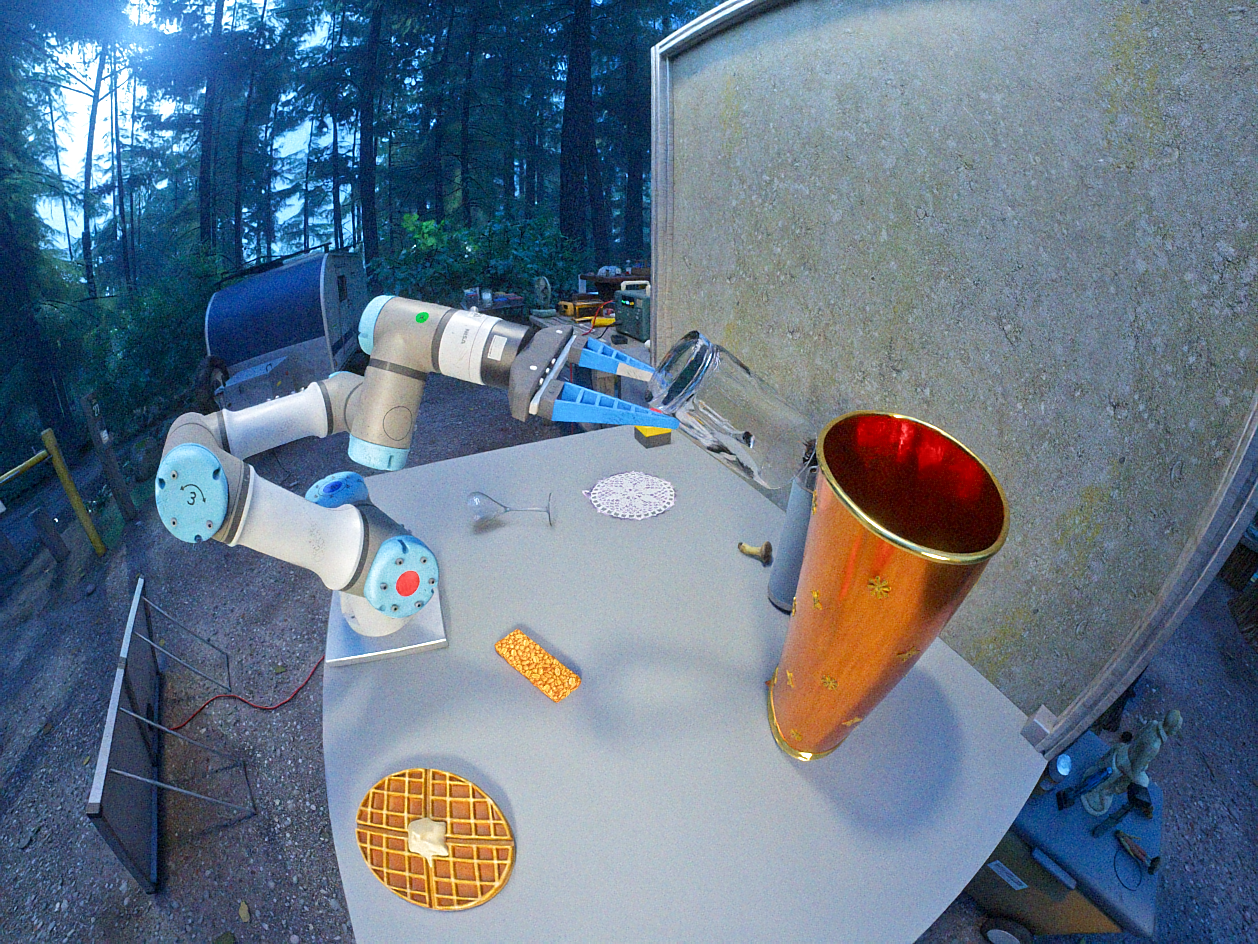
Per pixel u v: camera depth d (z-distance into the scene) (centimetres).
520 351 35.2
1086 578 25.8
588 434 110.1
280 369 261.4
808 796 31.6
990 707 34.8
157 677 69.5
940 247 38.5
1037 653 31.6
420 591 39.7
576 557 68.0
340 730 34.9
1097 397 23.6
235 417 28.1
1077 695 23.6
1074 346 25.3
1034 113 17.1
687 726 41.4
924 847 21.3
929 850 20.7
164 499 15.4
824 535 27.7
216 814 40.9
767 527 74.9
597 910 21.2
